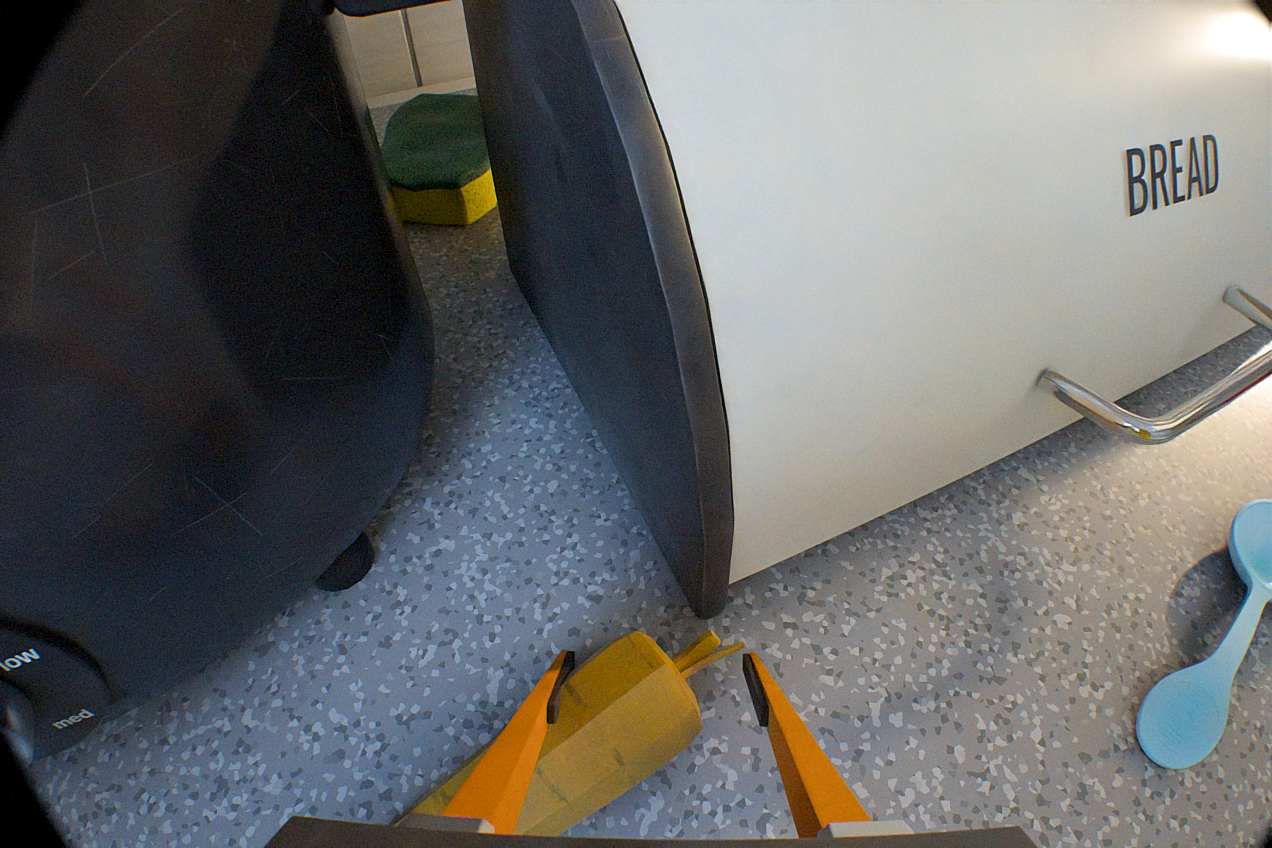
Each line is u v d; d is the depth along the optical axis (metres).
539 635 0.184
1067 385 0.184
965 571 0.199
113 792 0.147
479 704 0.170
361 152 0.155
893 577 0.198
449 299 0.282
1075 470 0.226
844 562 0.201
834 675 0.178
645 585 0.195
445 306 0.279
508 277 0.293
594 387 0.209
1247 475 0.226
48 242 0.084
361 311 0.159
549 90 0.147
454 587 0.193
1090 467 0.227
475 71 0.219
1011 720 0.169
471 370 0.253
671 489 0.165
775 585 0.195
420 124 0.338
